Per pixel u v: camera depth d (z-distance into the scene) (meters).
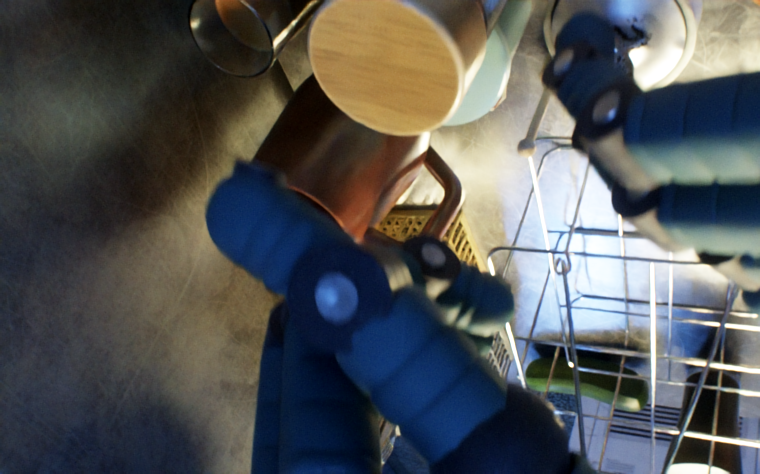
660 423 1.834
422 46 0.227
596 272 0.617
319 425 0.083
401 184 0.484
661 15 0.331
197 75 0.510
